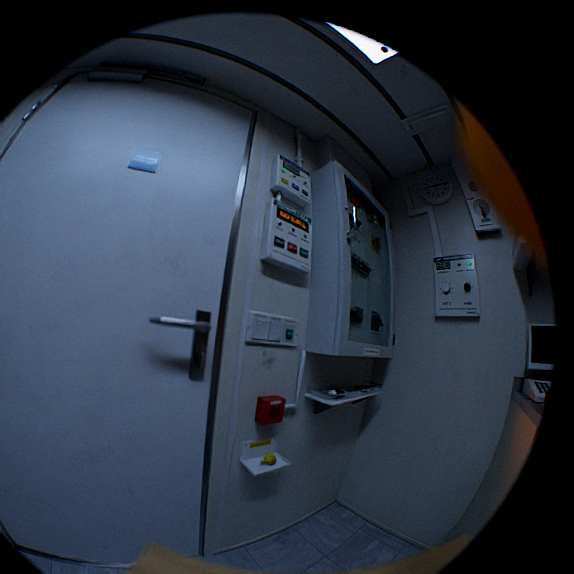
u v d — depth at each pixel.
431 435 0.627
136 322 0.471
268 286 0.653
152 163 0.451
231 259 0.586
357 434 0.992
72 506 0.342
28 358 0.331
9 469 0.250
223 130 0.550
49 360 0.362
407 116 0.399
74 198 0.363
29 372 0.331
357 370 0.927
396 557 0.379
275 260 0.619
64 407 0.377
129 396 0.463
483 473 0.306
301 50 0.263
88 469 0.392
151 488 0.477
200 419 0.554
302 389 0.740
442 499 0.432
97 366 0.425
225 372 0.577
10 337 0.303
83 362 0.408
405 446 0.732
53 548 0.243
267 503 0.696
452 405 0.573
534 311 0.230
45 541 0.236
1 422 0.266
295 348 0.714
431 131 0.397
